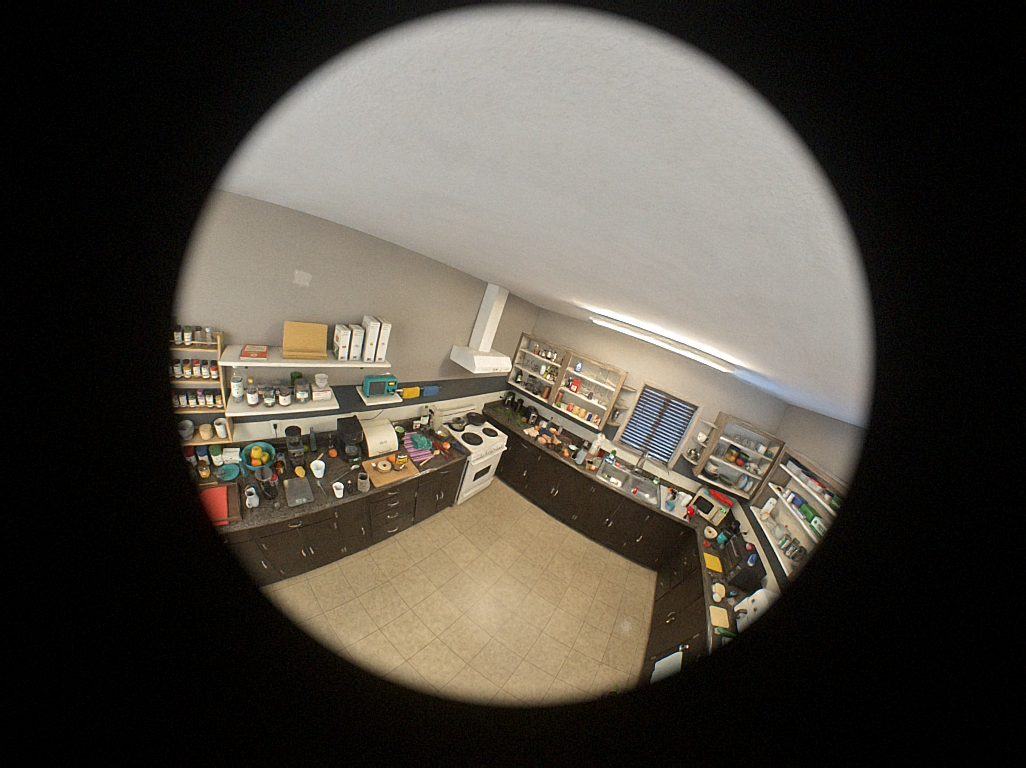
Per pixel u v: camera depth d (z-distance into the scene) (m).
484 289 2.250
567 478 2.374
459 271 1.903
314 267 0.946
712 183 0.165
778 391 1.201
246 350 0.657
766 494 1.148
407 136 0.238
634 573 1.691
